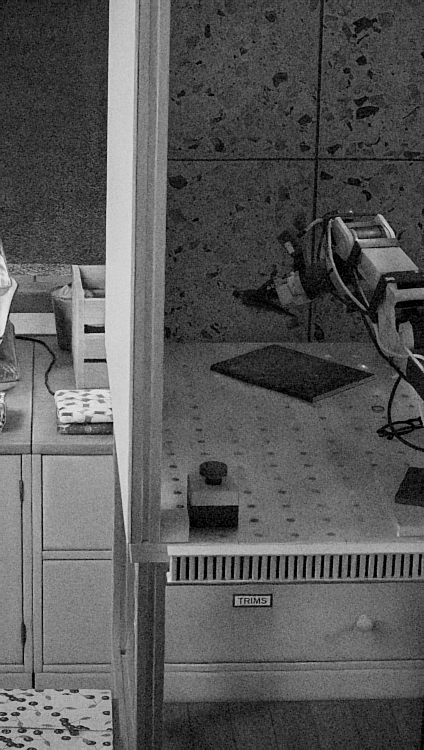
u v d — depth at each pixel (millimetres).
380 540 2809
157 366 2699
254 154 3528
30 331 4475
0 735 1939
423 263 3616
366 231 3149
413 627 4009
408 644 4021
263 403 3334
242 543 2791
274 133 3519
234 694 4030
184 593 3950
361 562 2782
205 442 3157
